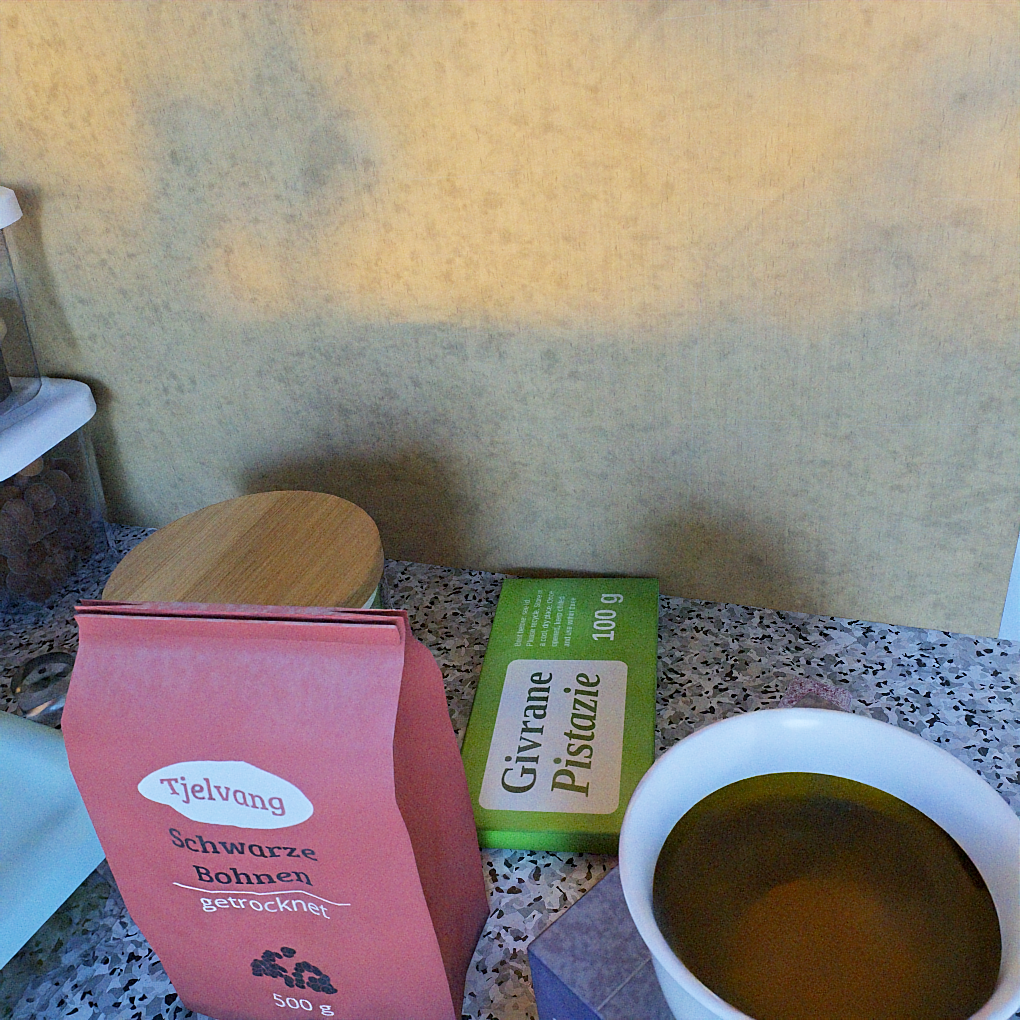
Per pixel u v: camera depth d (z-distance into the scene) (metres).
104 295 0.501
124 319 0.505
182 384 0.516
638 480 0.448
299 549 0.394
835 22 0.323
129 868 0.275
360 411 0.484
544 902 0.340
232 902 0.274
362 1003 0.293
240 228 0.449
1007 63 0.312
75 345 0.528
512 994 0.313
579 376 0.429
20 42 0.436
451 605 0.491
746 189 0.361
